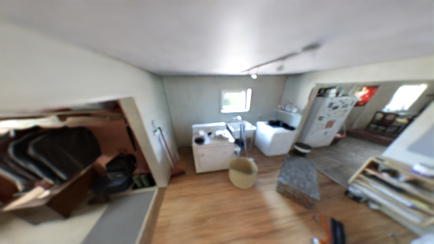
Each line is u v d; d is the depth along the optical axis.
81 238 1.100
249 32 0.482
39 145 0.907
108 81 0.747
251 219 1.227
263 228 1.147
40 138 0.922
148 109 1.325
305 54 0.841
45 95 0.425
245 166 1.885
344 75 1.482
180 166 2.087
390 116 3.636
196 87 2.171
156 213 1.304
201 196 1.500
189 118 2.460
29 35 0.399
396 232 1.093
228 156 1.743
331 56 0.916
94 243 1.060
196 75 2.064
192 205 1.387
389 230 1.109
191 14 0.356
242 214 1.277
